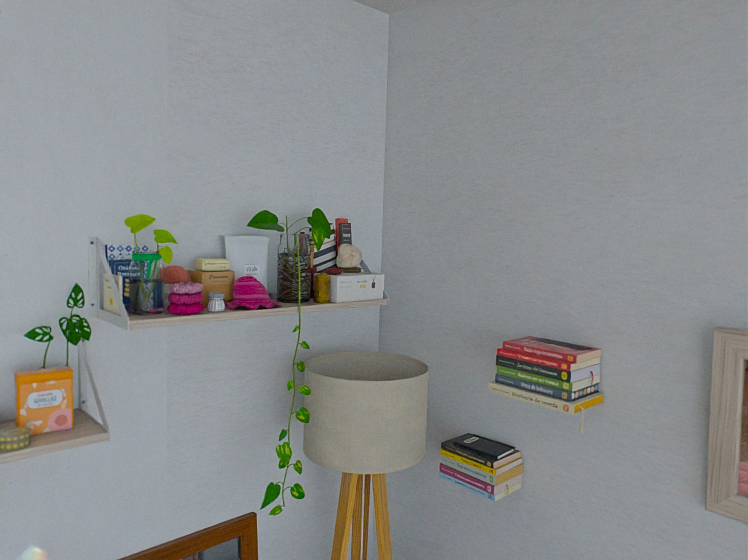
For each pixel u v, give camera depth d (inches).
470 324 67.02
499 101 63.09
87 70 51.25
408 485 75.33
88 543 54.64
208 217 60.22
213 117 59.69
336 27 69.44
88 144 51.80
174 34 56.24
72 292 49.17
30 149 48.76
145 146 55.23
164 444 58.97
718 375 46.29
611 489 55.30
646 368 52.51
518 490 62.98
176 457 59.98
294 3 65.18
